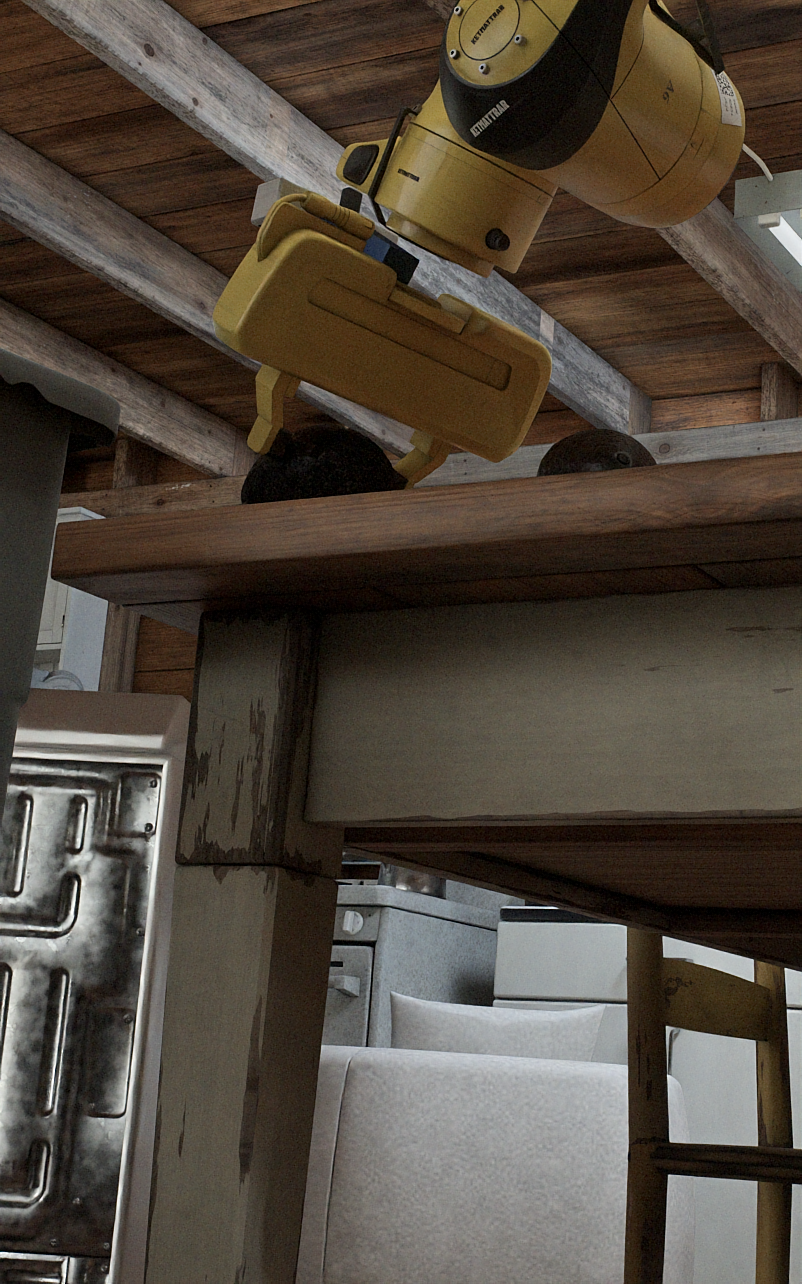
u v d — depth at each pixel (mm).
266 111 3820
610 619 1053
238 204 4360
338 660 1124
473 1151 3573
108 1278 2504
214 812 1110
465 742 1074
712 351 5014
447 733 1080
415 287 4324
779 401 5048
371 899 4404
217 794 1112
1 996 2603
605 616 1055
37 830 2649
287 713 1106
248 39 3677
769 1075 2104
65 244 4225
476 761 1068
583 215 4307
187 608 1147
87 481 6202
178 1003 1090
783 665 1003
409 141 1098
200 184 4274
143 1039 2566
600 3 945
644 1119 1785
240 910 1086
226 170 4202
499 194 1083
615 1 945
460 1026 3751
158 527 1074
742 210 3338
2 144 4072
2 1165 2540
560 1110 3630
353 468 1111
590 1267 3553
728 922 1575
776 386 5045
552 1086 3646
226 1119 1059
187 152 4136
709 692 1017
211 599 1125
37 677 4557
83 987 2593
